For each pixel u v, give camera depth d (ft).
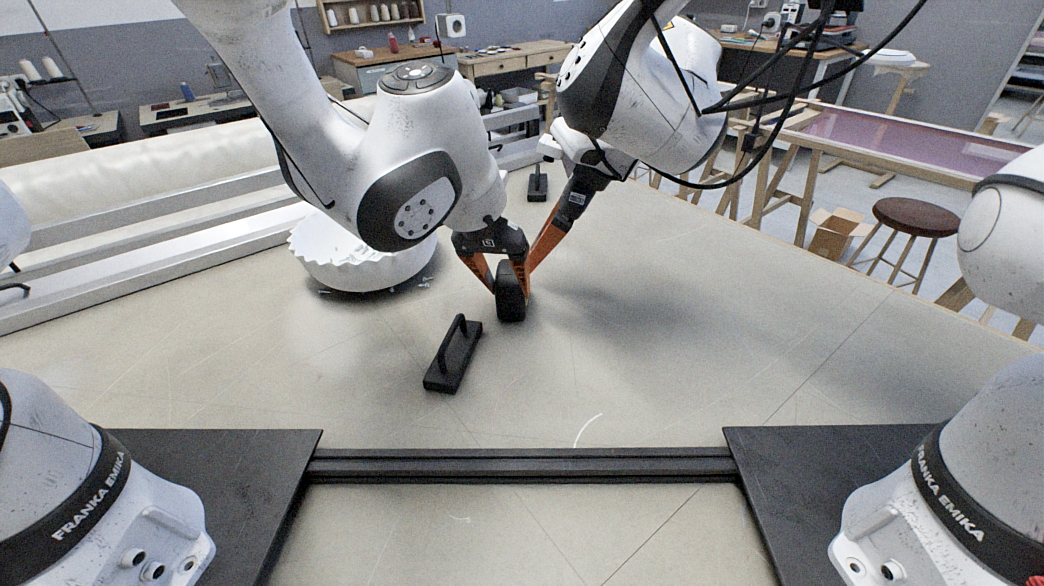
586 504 1.588
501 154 4.242
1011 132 9.113
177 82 8.996
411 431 1.859
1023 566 0.928
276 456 1.645
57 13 7.540
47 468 1.009
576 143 1.642
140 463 1.632
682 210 3.408
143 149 3.529
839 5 9.932
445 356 2.109
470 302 2.556
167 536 1.287
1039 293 0.690
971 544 0.997
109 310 2.589
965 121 9.653
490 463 1.622
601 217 3.351
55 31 7.626
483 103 5.295
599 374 2.086
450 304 2.546
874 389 1.964
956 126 9.807
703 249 2.948
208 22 0.858
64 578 1.051
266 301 2.618
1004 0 8.489
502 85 13.758
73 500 1.058
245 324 2.452
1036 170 0.698
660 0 1.123
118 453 1.203
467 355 2.119
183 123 7.891
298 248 2.585
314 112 1.318
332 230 2.920
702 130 1.360
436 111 1.218
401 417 1.918
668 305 2.484
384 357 2.216
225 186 3.113
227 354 2.262
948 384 1.973
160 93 8.913
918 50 9.816
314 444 1.683
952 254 7.989
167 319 2.506
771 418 1.859
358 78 9.529
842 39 10.072
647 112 1.303
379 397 2.010
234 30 0.926
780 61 12.202
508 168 4.092
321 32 10.141
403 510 1.588
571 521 1.541
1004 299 0.746
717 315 2.403
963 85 9.451
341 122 1.389
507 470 1.600
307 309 2.545
